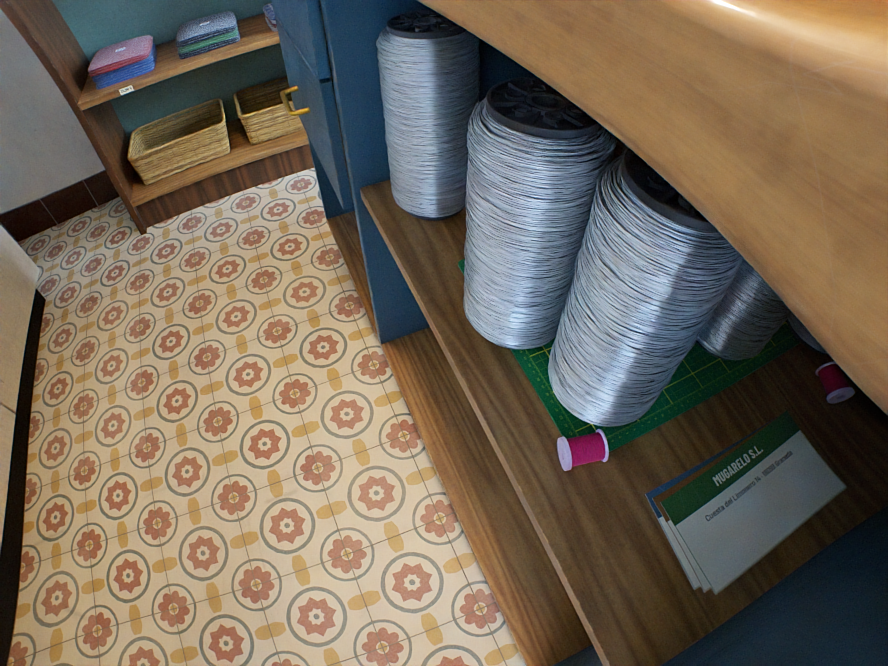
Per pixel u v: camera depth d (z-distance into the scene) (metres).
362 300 1.129
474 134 0.350
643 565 0.402
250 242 1.429
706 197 0.082
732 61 0.063
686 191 0.087
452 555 0.910
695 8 0.066
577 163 0.320
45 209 1.534
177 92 1.449
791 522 0.401
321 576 0.893
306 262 1.364
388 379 1.138
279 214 1.495
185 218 1.528
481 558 0.801
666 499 0.430
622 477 0.453
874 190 0.052
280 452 1.045
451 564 0.900
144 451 1.052
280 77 1.577
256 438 1.065
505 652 0.798
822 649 0.215
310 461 1.031
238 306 1.286
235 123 1.616
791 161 0.061
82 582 0.870
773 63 0.058
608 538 0.420
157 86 1.397
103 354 1.221
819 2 0.057
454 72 0.474
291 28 0.648
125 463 1.034
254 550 0.923
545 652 0.702
